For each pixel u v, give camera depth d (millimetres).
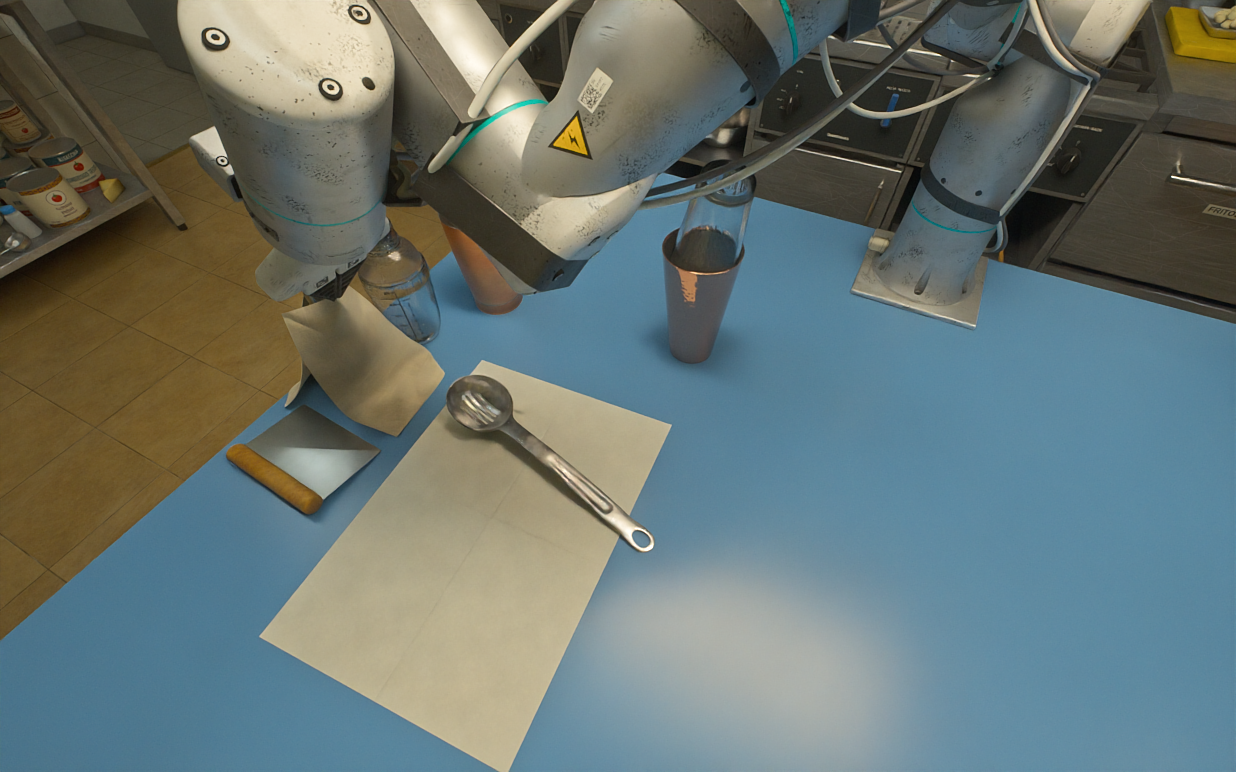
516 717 513
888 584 588
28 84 2146
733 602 578
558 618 569
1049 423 717
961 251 786
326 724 511
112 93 3147
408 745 500
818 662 541
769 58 321
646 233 981
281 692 528
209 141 381
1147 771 484
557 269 362
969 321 823
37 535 1464
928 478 668
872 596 581
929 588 585
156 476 1573
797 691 525
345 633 561
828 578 593
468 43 336
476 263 762
